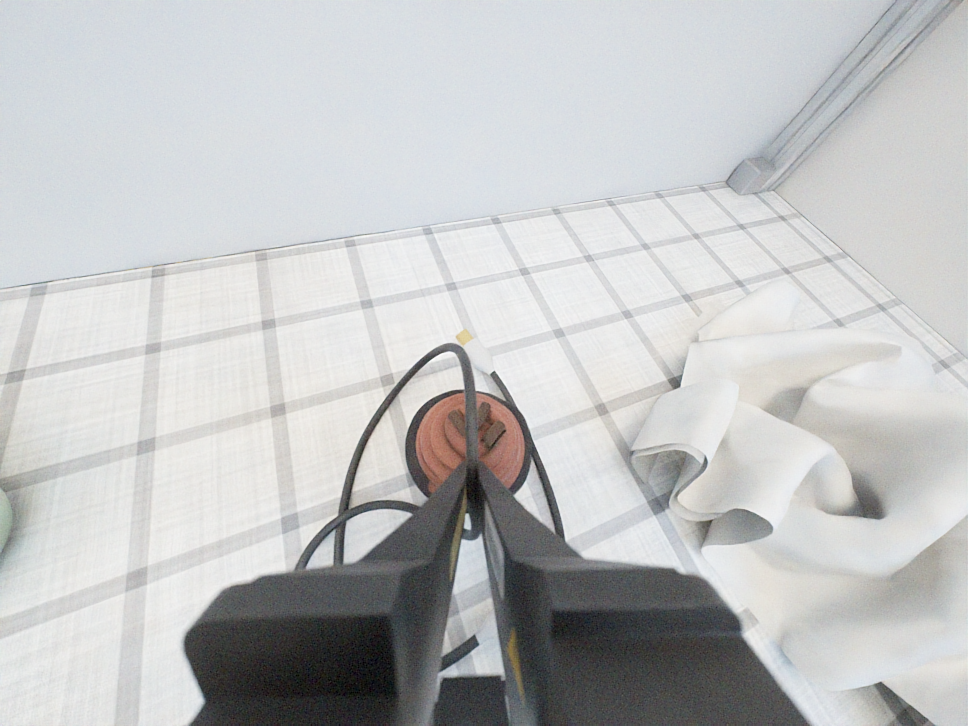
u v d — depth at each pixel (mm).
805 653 142
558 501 177
